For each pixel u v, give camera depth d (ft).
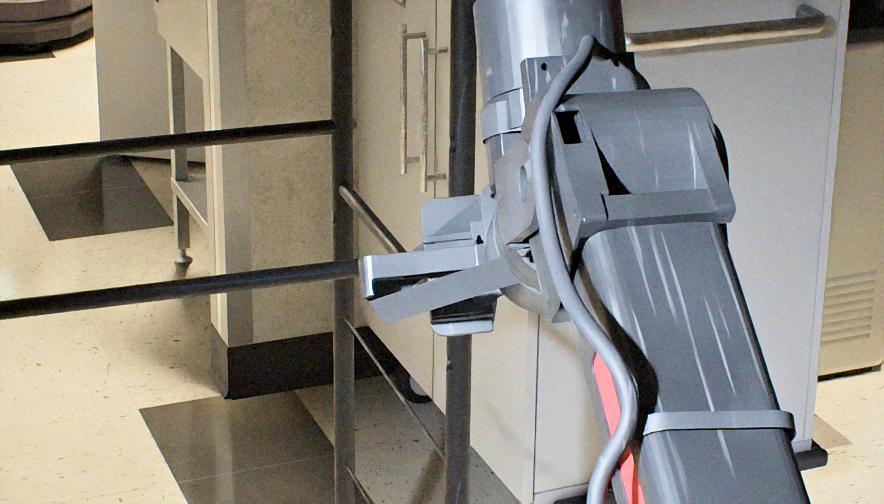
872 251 11.814
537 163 2.145
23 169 15.650
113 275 13.533
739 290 2.087
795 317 9.689
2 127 16.690
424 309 2.711
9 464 10.856
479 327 2.817
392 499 10.539
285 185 11.387
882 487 10.752
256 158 11.256
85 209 14.787
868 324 11.995
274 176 11.340
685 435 1.959
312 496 10.558
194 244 14.122
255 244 11.437
